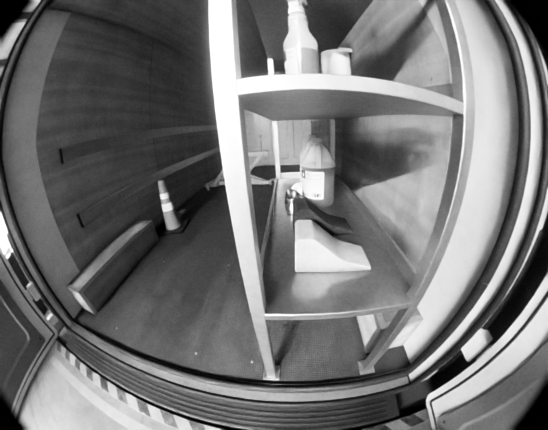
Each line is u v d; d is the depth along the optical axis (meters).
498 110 0.158
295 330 0.728
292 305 0.379
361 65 0.797
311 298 0.391
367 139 0.975
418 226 0.566
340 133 1.518
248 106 0.308
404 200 0.659
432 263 0.275
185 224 1.660
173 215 1.576
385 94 0.174
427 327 0.440
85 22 0.363
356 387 0.456
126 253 1.082
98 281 0.807
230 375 0.556
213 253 1.276
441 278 0.419
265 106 0.331
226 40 0.160
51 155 0.570
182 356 0.615
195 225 1.676
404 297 0.345
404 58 0.438
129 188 1.297
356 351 0.594
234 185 0.244
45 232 0.561
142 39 0.967
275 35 0.602
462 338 0.251
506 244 0.174
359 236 0.586
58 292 0.595
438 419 0.197
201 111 2.556
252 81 0.185
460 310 0.281
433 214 0.477
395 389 0.403
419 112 0.262
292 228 0.669
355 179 1.260
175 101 1.827
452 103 0.156
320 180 0.750
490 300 0.202
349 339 0.650
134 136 1.298
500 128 0.169
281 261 0.514
